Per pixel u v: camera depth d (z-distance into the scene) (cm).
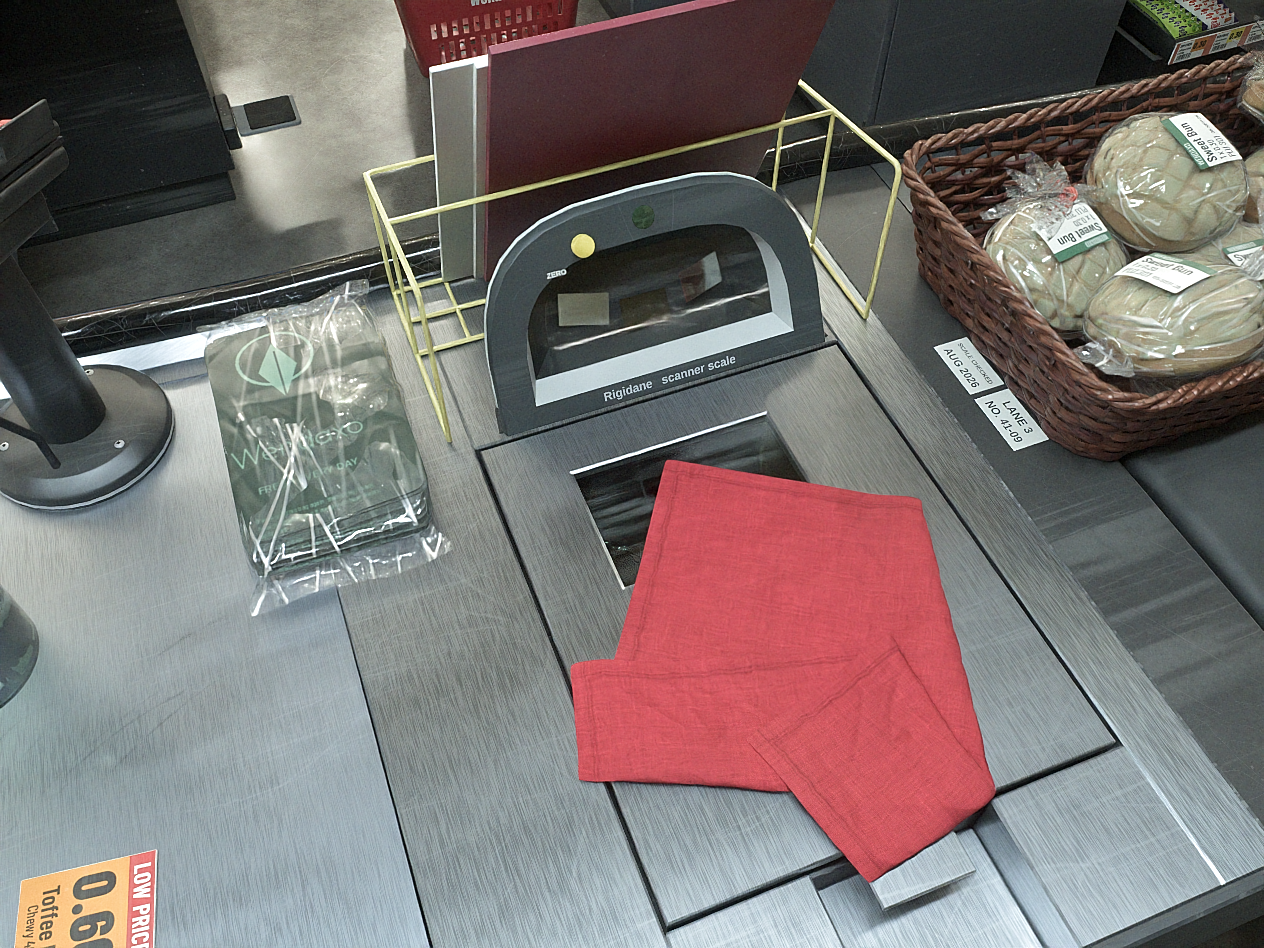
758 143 79.4
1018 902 61.2
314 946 57.2
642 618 67.6
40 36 186.6
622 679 64.3
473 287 85.7
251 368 75.3
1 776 63.0
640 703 63.5
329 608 69.4
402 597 68.8
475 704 64.4
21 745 64.1
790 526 71.6
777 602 68.1
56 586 70.6
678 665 65.5
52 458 72.9
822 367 80.3
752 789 60.6
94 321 80.3
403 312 83.7
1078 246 75.8
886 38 197.1
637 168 76.7
